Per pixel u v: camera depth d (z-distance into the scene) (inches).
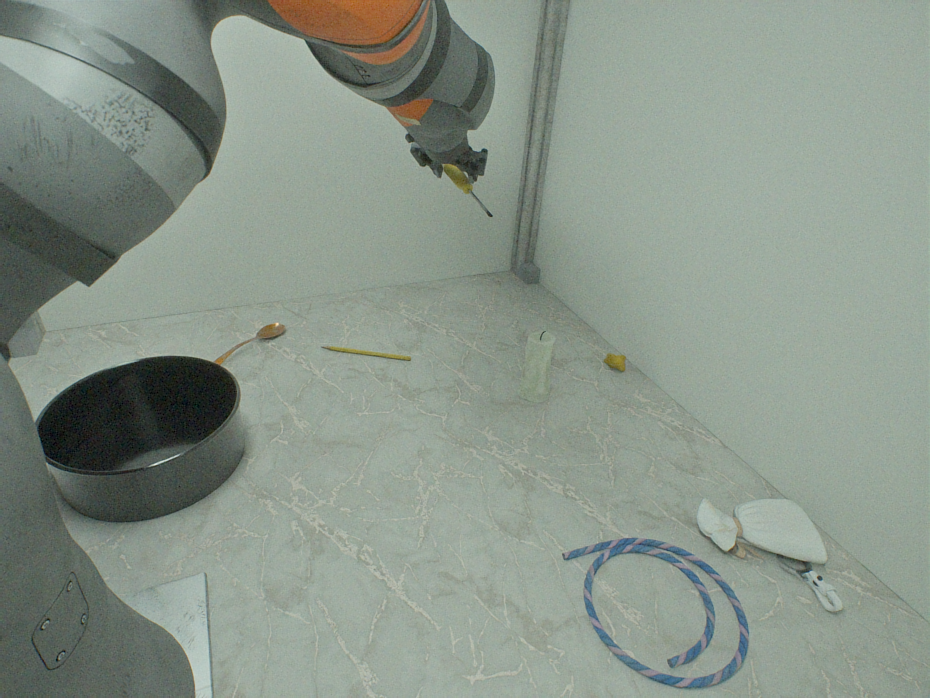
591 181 43.10
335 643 23.17
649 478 32.25
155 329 41.94
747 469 33.39
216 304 44.75
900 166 23.73
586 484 31.54
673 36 33.61
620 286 41.96
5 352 14.10
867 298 25.83
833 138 26.06
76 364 37.76
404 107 29.52
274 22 16.19
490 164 47.94
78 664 15.42
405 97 24.68
